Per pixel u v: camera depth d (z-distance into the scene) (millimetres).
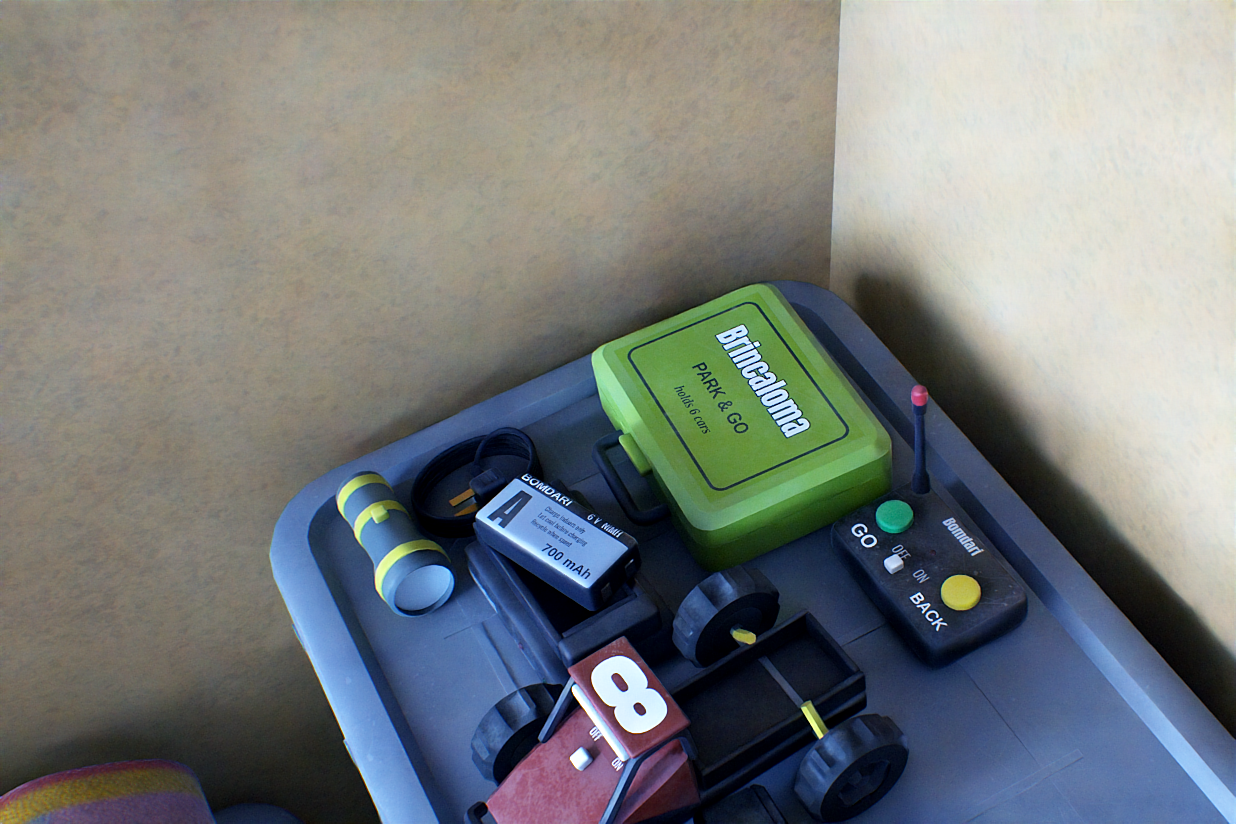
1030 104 900
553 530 927
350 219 983
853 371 1079
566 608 945
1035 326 991
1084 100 852
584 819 817
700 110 1060
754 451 978
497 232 1048
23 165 854
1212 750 870
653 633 922
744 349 1033
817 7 1047
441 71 940
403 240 1015
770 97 1083
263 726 1294
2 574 1047
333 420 1095
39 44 812
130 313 953
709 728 879
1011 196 957
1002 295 1013
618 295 1145
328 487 1053
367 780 918
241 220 945
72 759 1209
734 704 887
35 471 1001
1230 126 755
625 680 813
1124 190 851
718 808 852
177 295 960
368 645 978
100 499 1043
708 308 1061
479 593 996
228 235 948
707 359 1031
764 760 865
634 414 1010
